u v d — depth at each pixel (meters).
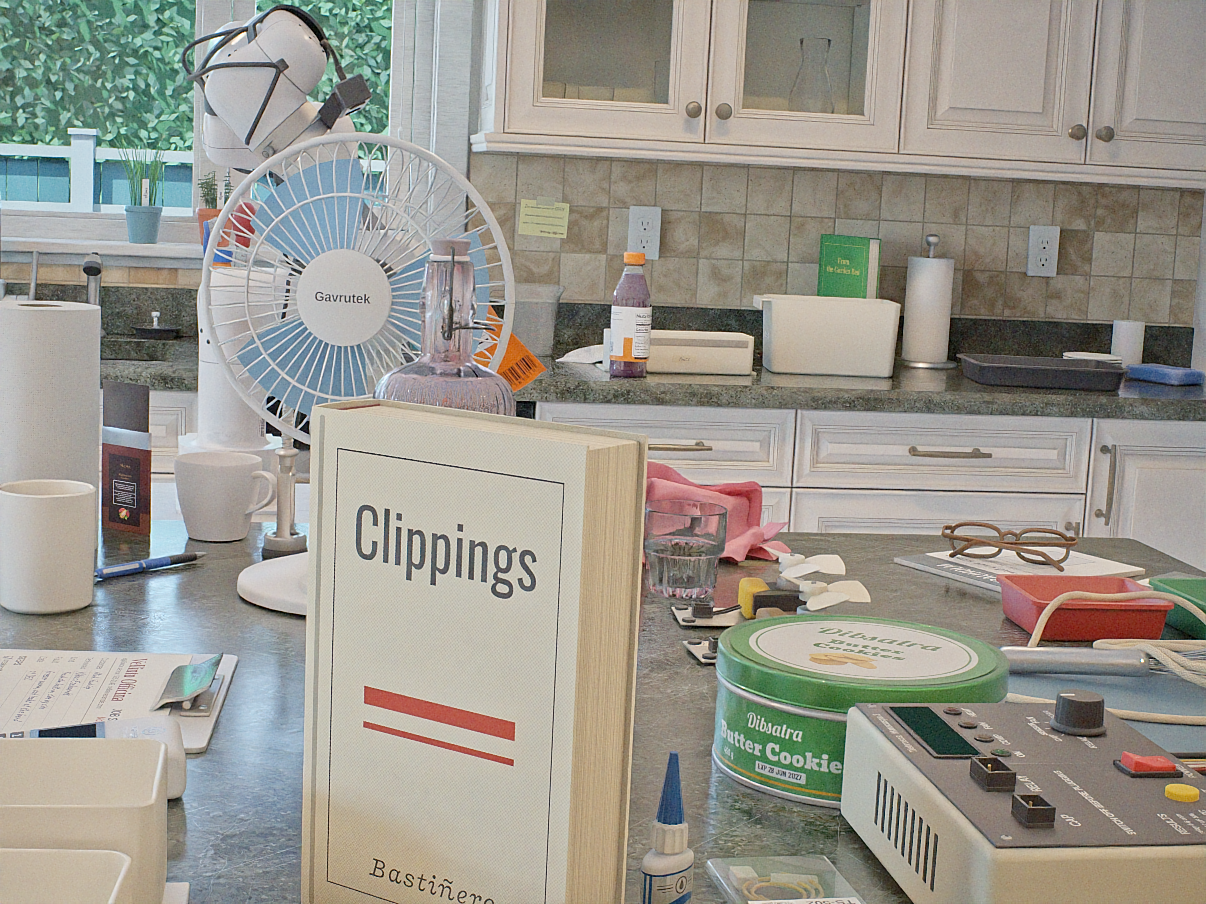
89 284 3.766
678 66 3.634
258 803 1.072
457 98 3.900
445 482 0.847
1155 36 3.772
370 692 0.884
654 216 3.995
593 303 4.028
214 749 1.166
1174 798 0.922
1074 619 1.555
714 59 3.644
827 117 3.697
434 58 3.899
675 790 0.884
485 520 0.836
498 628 0.838
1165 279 4.214
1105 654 1.411
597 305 4.012
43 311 1.660
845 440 3.520
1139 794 0.929
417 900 0.882
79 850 0.782
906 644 1.207
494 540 0.834
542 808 0.835
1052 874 0.849
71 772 0.934
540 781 0.834
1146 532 3.638
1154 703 1.369
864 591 1.479
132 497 1.822
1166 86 3.793
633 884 0.977
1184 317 4.235
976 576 1.786
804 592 1.462
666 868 0.881
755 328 4.074
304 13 1.891
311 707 0.907
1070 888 0.852
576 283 4.008
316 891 0.918
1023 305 4.171
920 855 0.939
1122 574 1.841
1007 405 3.520
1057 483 3.597
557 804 0.830
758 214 4.046
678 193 4.012
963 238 4.125
